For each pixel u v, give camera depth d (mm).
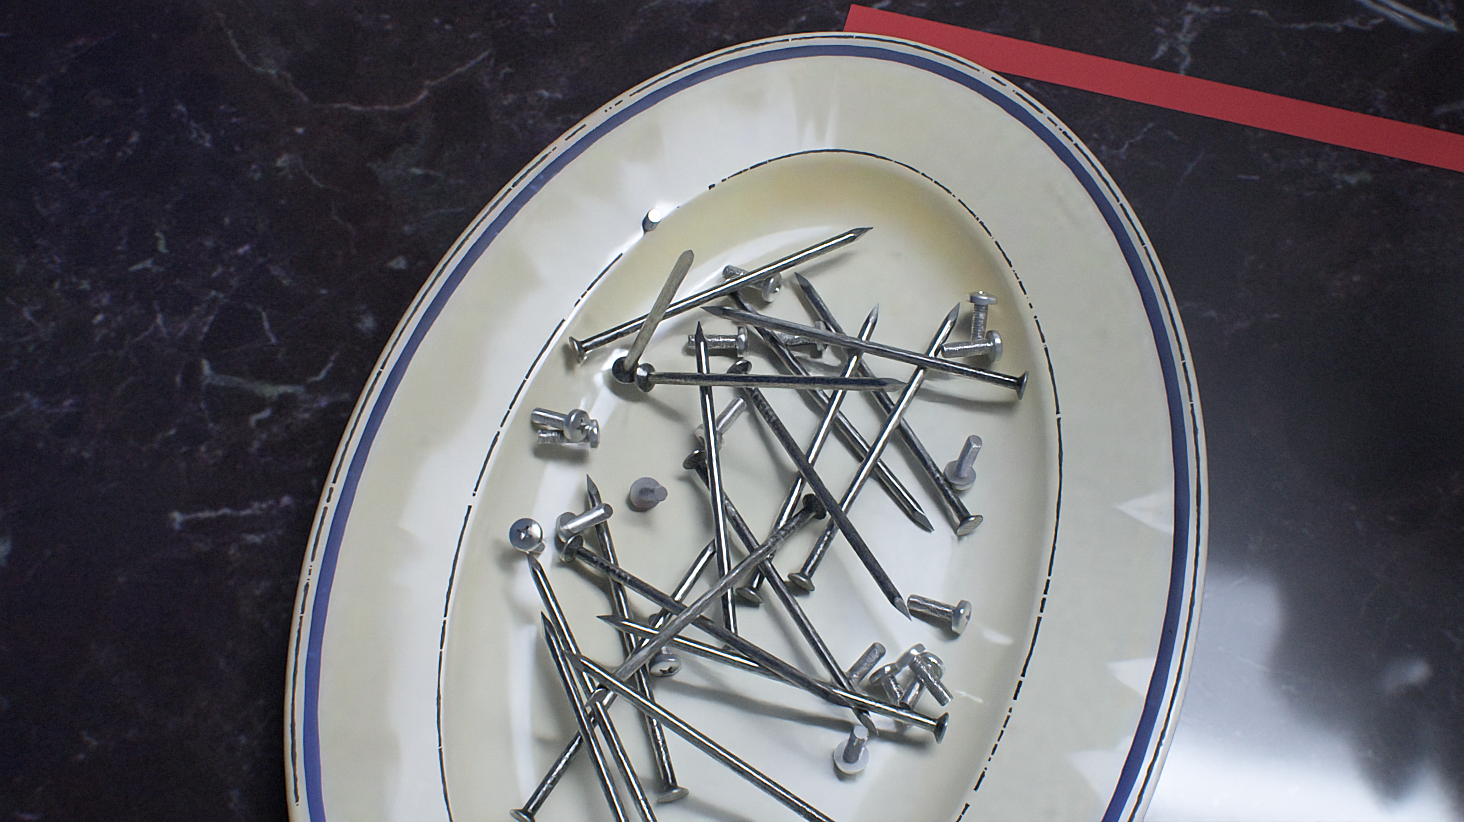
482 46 671
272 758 565
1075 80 661
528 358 594
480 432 584
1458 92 656
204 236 641
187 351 623
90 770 565
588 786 552
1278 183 642
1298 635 576
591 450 586
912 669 550
